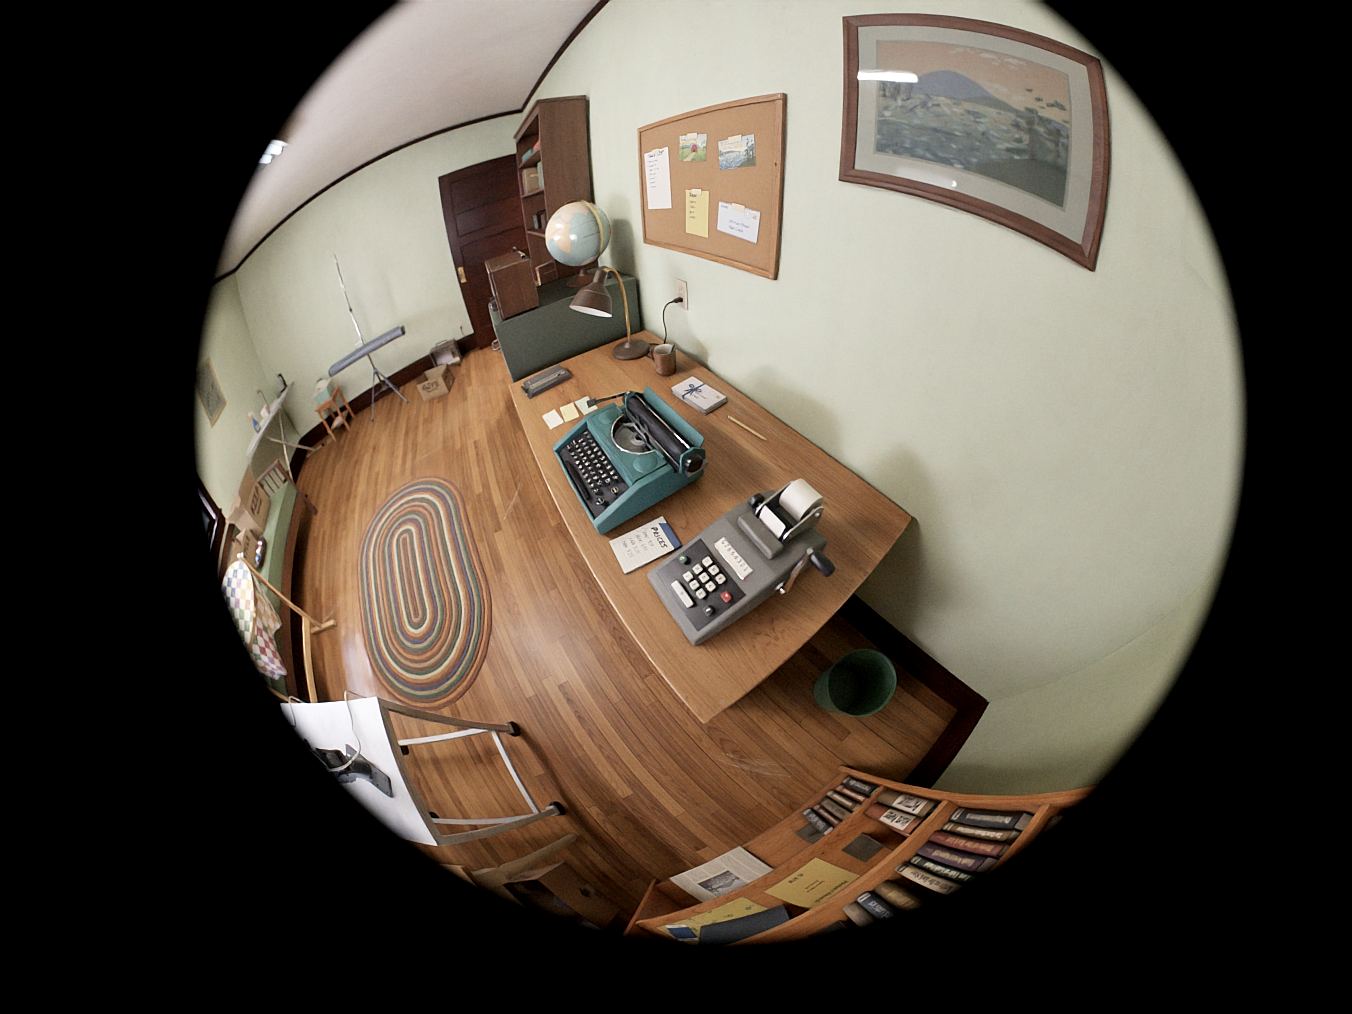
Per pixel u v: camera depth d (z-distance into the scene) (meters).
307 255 1.016
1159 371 0.170
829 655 1.079
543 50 0.930
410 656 0.807
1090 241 0.216
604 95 0.961
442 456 1.854
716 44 0.504
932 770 0.516
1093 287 0.251
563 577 1.329
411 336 2.473
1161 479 0.182
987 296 0.433
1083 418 0.338
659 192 1.007
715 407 1.061
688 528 0.738
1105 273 0.220
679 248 1.062
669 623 0.566
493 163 2.043
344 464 1.659
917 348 0.600
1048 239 0.281
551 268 1.897
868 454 0.827
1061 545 0.414
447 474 1.736
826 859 0.230
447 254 2.362
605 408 0.906
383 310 2.085
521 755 0.644
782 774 0.697
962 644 0.723
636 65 0.735
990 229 0.370
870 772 0.644
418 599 1.061
